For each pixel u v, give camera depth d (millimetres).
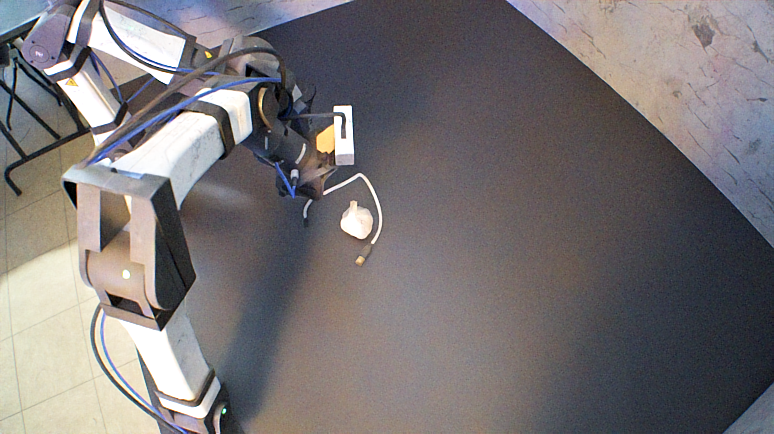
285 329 794
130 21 690
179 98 1122
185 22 1139
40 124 2126
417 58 1178
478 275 843
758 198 853
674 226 890
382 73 1148
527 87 1114
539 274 841
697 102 907
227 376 749
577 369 743
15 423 1330
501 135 1028
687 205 918
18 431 1315
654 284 822
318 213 923
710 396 703
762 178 828
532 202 928
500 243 878
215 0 1137
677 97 950
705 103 889
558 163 982
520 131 1034
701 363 735
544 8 1207
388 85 1123
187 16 1130
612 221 900
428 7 1308
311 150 707
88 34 646
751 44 738
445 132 1034
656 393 713
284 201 941
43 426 1332
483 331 786
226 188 962
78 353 1479
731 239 869
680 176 960
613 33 1036
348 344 778
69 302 1586
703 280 822
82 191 401
